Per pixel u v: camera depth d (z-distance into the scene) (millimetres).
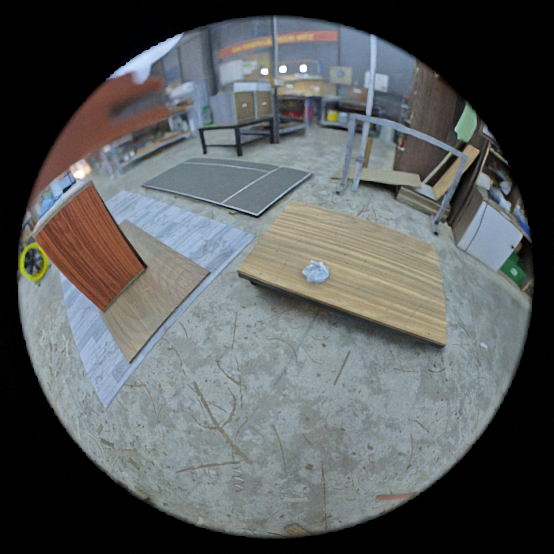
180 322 772
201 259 1000
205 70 3752
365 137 1072
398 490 287
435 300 620
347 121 3864
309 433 498
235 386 610
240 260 988
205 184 1563
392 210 1292
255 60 3278
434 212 1241
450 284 835
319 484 373
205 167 1893
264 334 736
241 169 1740
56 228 416
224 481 383
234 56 3355
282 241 849
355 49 2077
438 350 621
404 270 725
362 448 440
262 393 594
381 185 1585
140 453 401
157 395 567
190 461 420
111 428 436
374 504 272
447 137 980
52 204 453
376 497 293
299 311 795
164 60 3761
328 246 822
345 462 416
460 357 575
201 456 439
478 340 600
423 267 732
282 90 3833
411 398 523
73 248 526
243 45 2878
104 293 750
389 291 663
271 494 356
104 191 2160
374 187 1542
